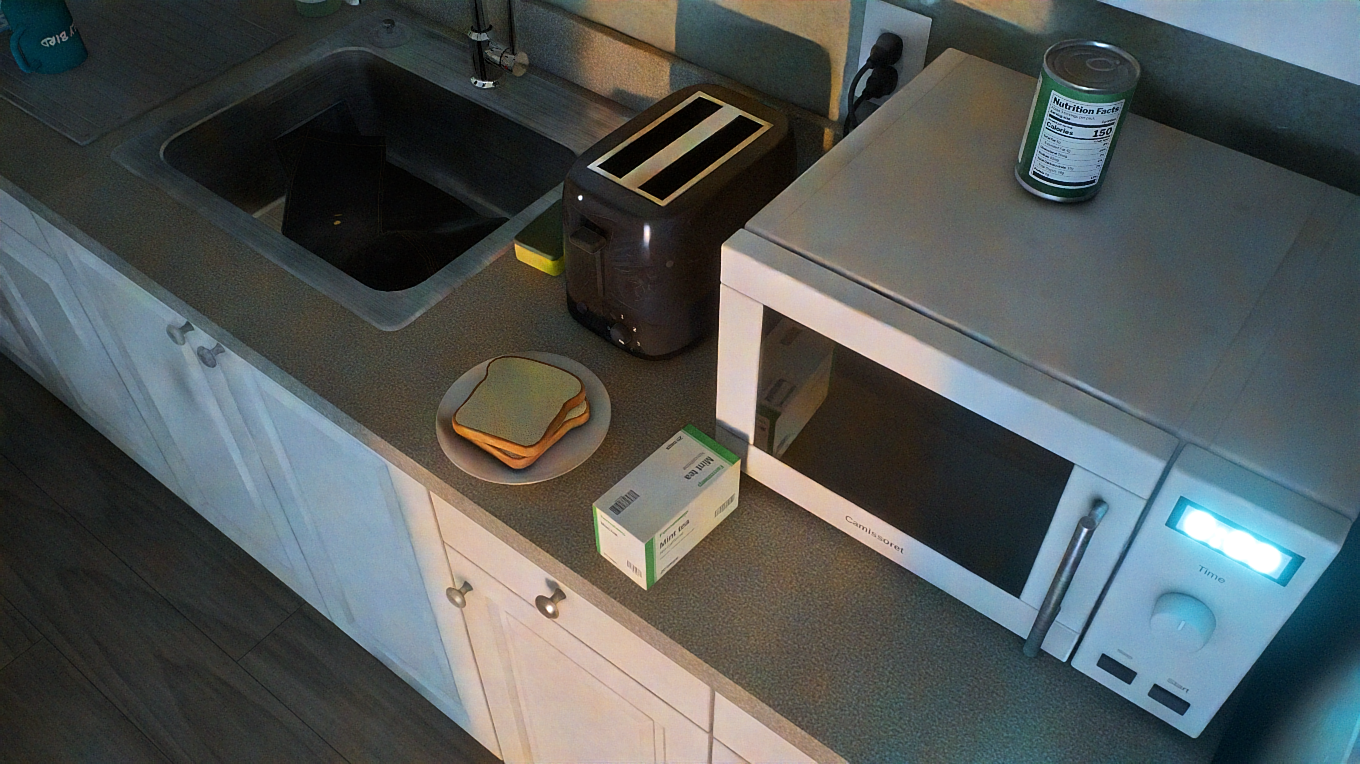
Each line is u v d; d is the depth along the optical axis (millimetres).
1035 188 942
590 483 1100
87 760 1850
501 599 1279
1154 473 761
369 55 1653
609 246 1122
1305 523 716
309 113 1658
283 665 1969
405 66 1618
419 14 1722
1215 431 767
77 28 1677
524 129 1522
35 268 1744
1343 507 724
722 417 1055
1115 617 874
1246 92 1028
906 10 1197
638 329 1175
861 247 899
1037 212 930
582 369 1180
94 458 2289
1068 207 935
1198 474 744
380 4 1743
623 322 1182
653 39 1466
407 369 1206
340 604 1782
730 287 934
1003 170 970
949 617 997
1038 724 928
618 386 1189
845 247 899
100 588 2077
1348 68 660
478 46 1529
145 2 1735
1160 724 928
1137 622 862
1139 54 1069
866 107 1313
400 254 1432
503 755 1702
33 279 1779
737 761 1122
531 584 1190
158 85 1575
